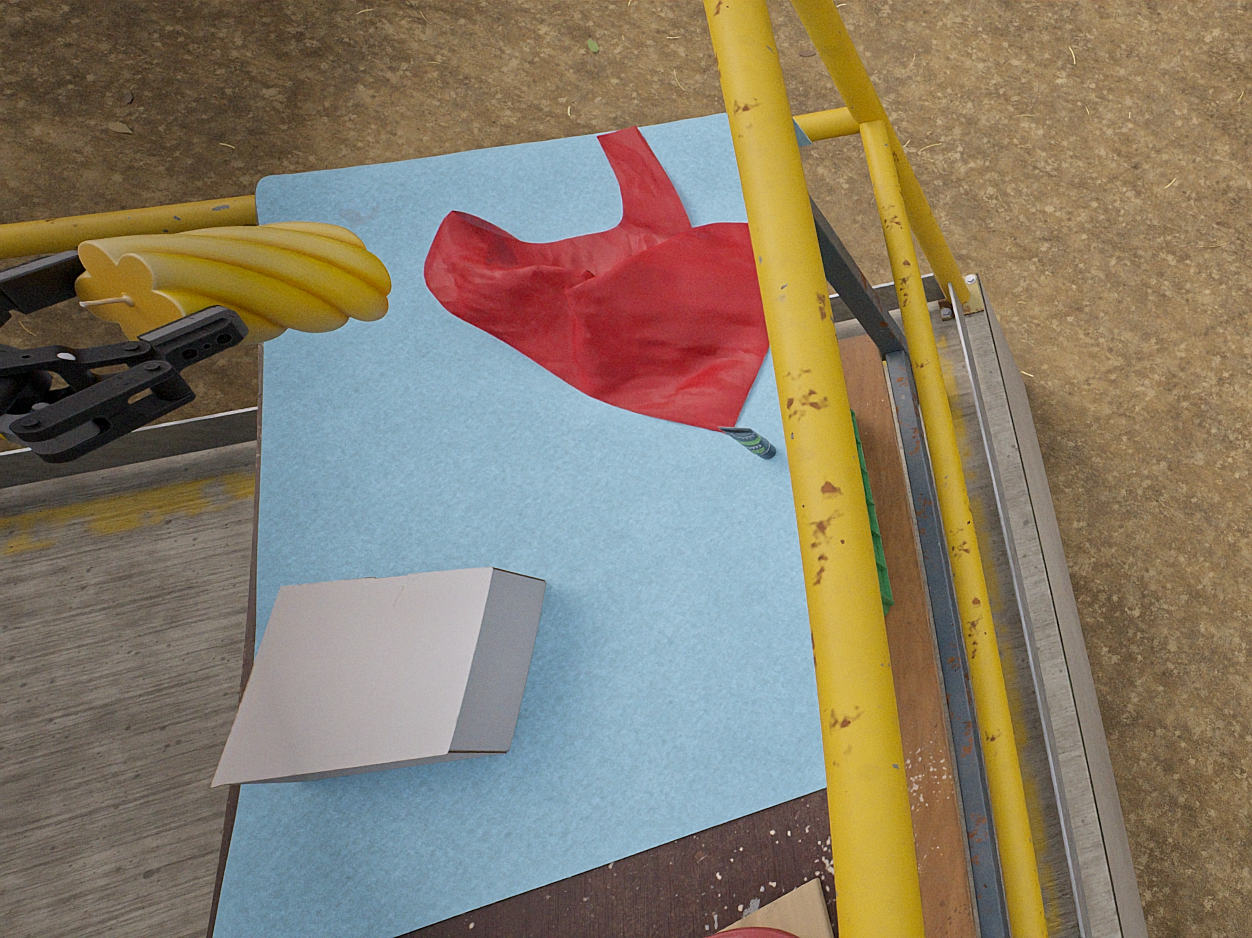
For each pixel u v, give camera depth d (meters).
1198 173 2.825
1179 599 2.391
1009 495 1.845
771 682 0.952
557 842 0.909
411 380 1.061
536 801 0.921
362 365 1.067
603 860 0.904
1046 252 2.737
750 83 0.803
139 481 1.868
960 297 1.946
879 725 0.636
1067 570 2.389
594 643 0.967
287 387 1.059
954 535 1.209
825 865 0.900
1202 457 2.520
